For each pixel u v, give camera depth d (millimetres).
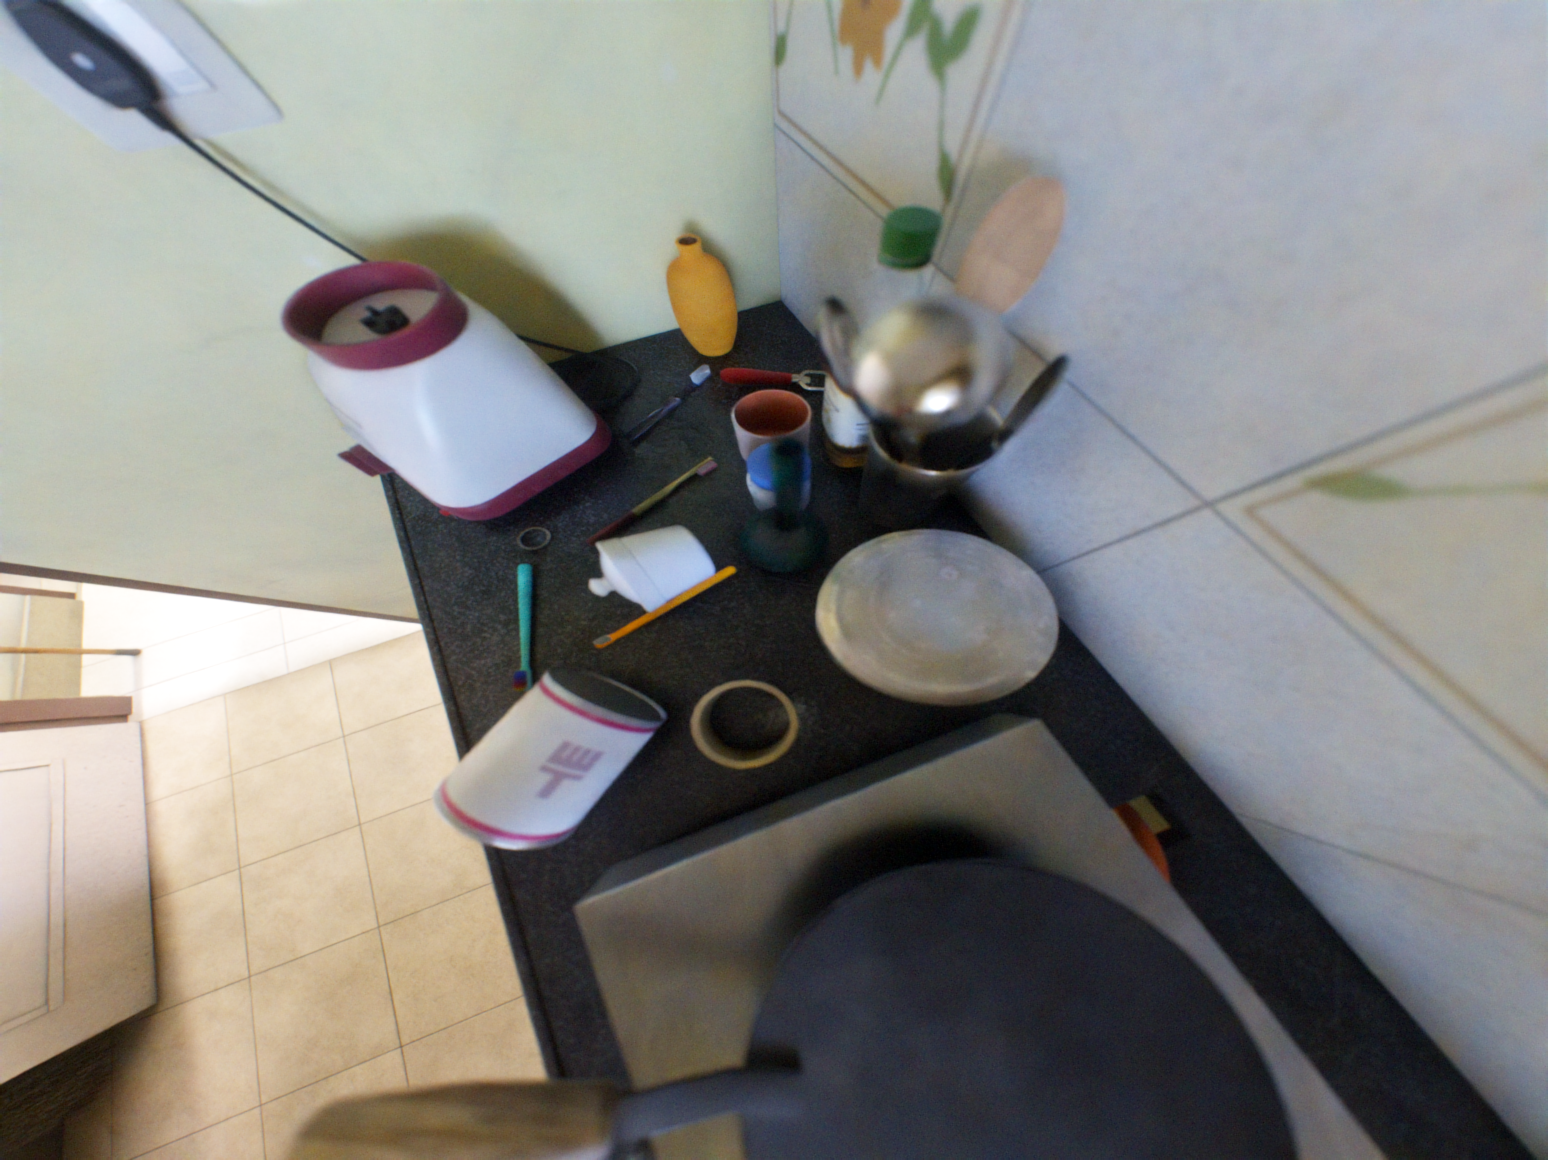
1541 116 114
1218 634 276
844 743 380
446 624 432
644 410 527
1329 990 309
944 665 326
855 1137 203
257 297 392
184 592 744
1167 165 182
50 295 345
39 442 443
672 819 362
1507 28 112
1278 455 201
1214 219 178
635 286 505
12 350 369
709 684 402
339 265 391
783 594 433
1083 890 233
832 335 278
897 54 260
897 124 286
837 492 476
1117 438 266
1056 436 306
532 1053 909
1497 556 159
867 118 304
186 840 1077
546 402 396
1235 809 345
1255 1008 247
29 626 1205
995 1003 219
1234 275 182
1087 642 398
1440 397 152
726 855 283
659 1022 252
